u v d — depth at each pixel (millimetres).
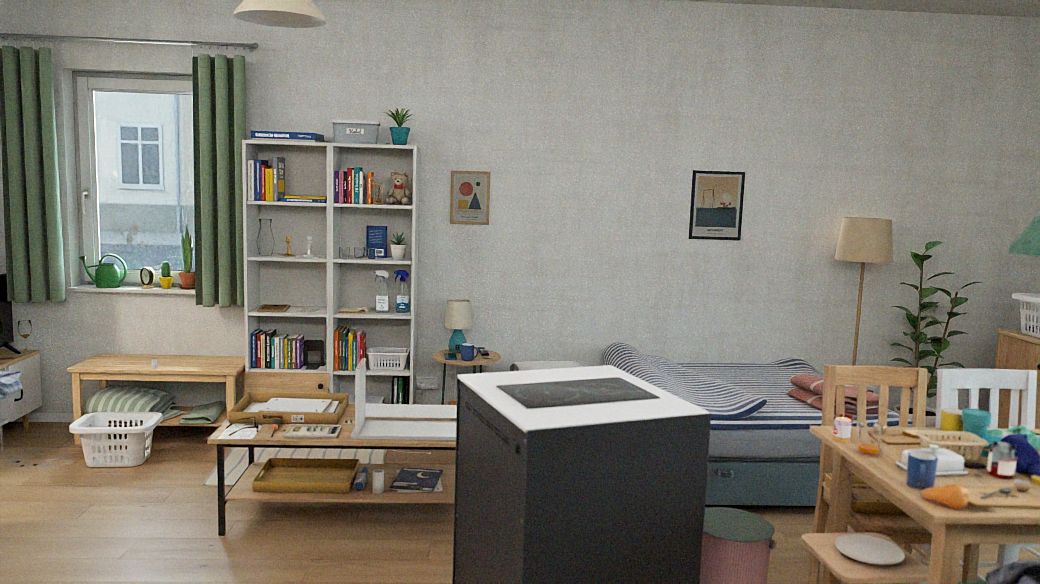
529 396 2651
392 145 4618
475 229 5032
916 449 2534
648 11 4905
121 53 4773
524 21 4874
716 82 4987
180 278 4992
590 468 2410
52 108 4650
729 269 5156
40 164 4765
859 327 5257
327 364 4773
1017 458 2542
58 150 4830
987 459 2639
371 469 3965
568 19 4886
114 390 4767
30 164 4662
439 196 4991
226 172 4735
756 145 5055
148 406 4687
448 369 5146
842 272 5199
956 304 4959
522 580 2377
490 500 2642
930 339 5096
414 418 3807
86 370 4583
